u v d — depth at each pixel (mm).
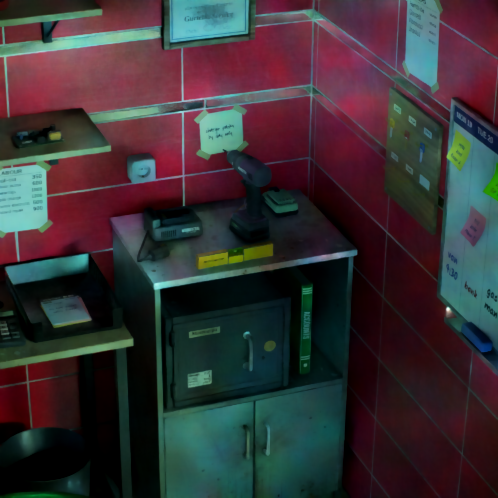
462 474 3746
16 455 4312
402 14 3655
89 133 3898
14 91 3977
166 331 4004
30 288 4165
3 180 4081
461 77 3415
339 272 4176
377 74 3855
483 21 3271
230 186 4352
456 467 3774
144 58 4071
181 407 4135
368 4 3835
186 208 4184
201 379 4116
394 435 4128
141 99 4123
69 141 3849
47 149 3802
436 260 3699
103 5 3958
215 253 3965
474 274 3494
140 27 4025
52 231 4208
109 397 4533
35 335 3889
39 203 4152
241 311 4062
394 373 4060
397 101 3732
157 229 4091
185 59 4117
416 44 3605
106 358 4466
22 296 4123
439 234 3660
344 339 4221
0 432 4447
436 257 3696
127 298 4219
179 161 4254
